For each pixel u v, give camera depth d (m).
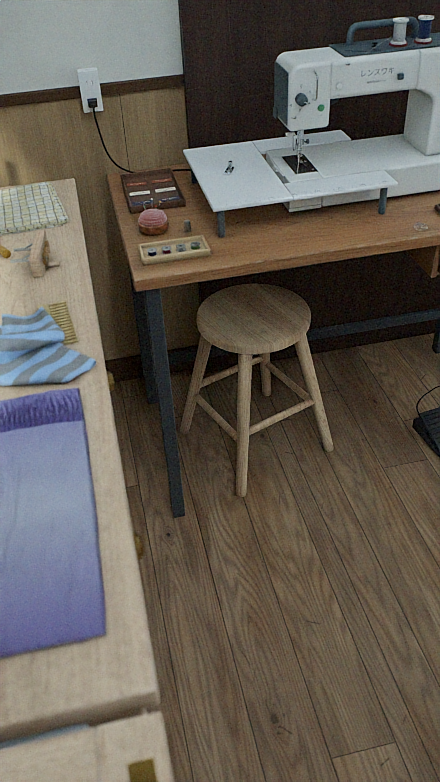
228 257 1.405
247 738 1.396
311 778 1.333
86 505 0.817
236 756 1.371
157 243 1.441
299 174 1.520
